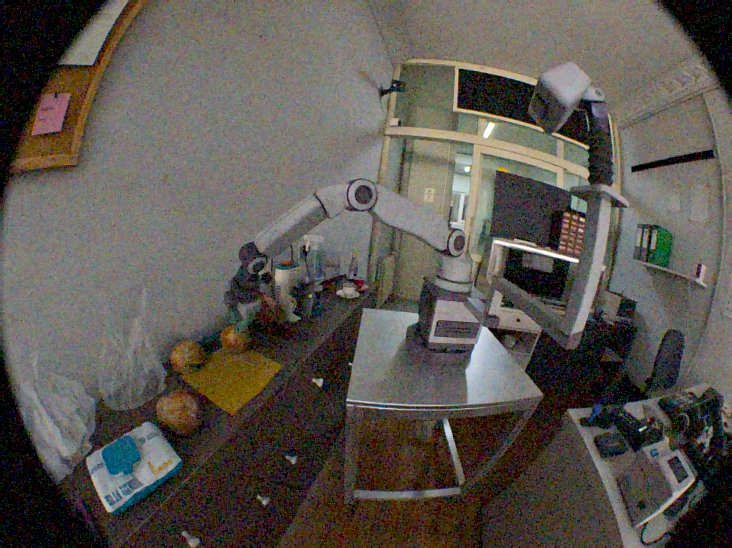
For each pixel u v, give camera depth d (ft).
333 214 1.350
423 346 2.064
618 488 0.416
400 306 10.365
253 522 0.872
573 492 0.769
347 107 3.579
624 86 2.187
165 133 0.881
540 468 1.387
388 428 3.773
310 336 2.184
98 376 0.522
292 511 1.558
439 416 1.530
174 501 0.340
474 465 2.871
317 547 1.302
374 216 1.571
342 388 3.075
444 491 2.110
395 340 2.408
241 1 0.655
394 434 3.633
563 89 0.390
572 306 0.636
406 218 1.612
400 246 10.974
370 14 2.856
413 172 10.021
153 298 1.117
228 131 1.481
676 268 2.204
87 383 0.403
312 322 2.483
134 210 0.842
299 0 1.208
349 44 2.749
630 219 4.198
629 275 4.265
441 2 2.513
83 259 0.474
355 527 1.730
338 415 3.056
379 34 3.696
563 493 0.866
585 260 0.587
